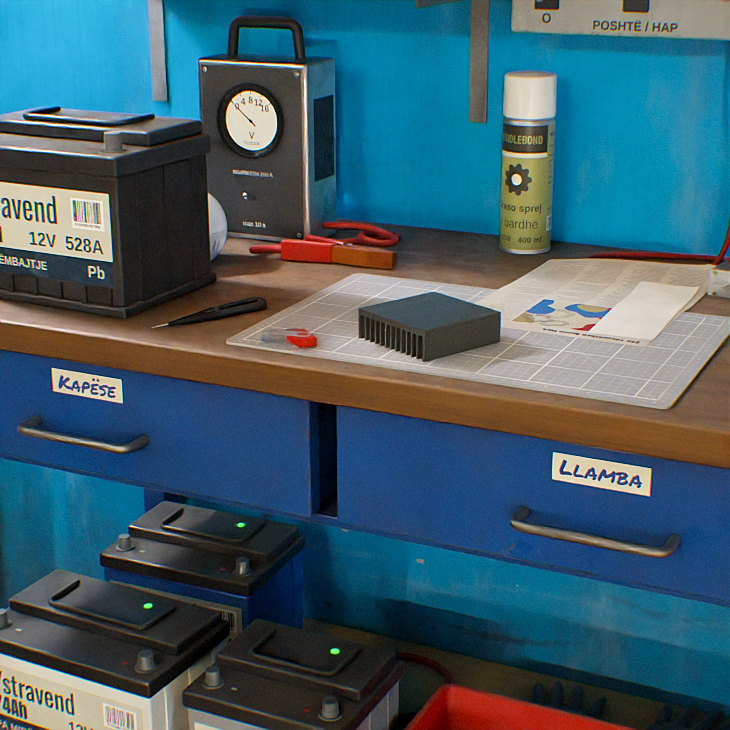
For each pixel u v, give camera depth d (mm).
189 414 1435
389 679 1663
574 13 1615
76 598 1818
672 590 1255
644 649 1938
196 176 1567
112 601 1809
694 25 1560
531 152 1709
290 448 1392
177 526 2025
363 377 1307
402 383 1291
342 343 1392
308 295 1570
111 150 1455
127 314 1484
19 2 2086
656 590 1280
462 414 1270
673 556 1243
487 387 1273
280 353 1370
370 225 1794
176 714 1719
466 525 1328
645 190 1751
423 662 2020
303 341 1371
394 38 1840
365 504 1372
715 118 1688
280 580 1985
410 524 1356
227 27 1944
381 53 1854
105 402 1480
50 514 2359
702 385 1276
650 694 1954
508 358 1345
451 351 1353
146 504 2180
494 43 1782
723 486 1204
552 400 1239
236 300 1552
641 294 1565
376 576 2101
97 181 1453
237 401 1404
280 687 1641
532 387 1265
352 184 1929
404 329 1347
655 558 1252
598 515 1264
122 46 2029
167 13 1980
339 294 1565
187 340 1412
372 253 1676
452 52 1810
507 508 1303
